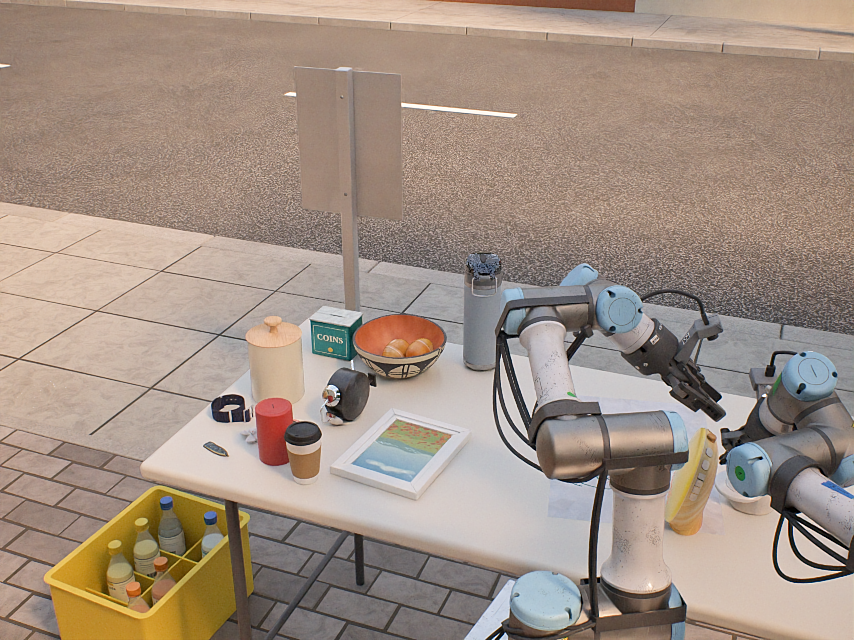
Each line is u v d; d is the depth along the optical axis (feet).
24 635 7.874
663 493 3.837
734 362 12.065
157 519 8.470
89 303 13.587
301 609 8.148
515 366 6.969
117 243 15.651
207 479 5.724
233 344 12.487
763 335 12.736
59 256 15.143
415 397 6.574
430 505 5.496
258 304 13.587
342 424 6.265
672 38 32.546
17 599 8.244
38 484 9.738
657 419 3.815
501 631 4.186
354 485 5.666
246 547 8.076
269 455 5.812
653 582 3.915
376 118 9.384
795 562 5.063
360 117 9.434
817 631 4.617
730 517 5.402
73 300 13.675
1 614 8.086
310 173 9.874
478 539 5.226
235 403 6.475
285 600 8.242
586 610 3.948
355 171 9.681
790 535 3.731
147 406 11.101
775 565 3.738
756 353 12.280
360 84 9.288
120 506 9.414
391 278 14.394
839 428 3.826
